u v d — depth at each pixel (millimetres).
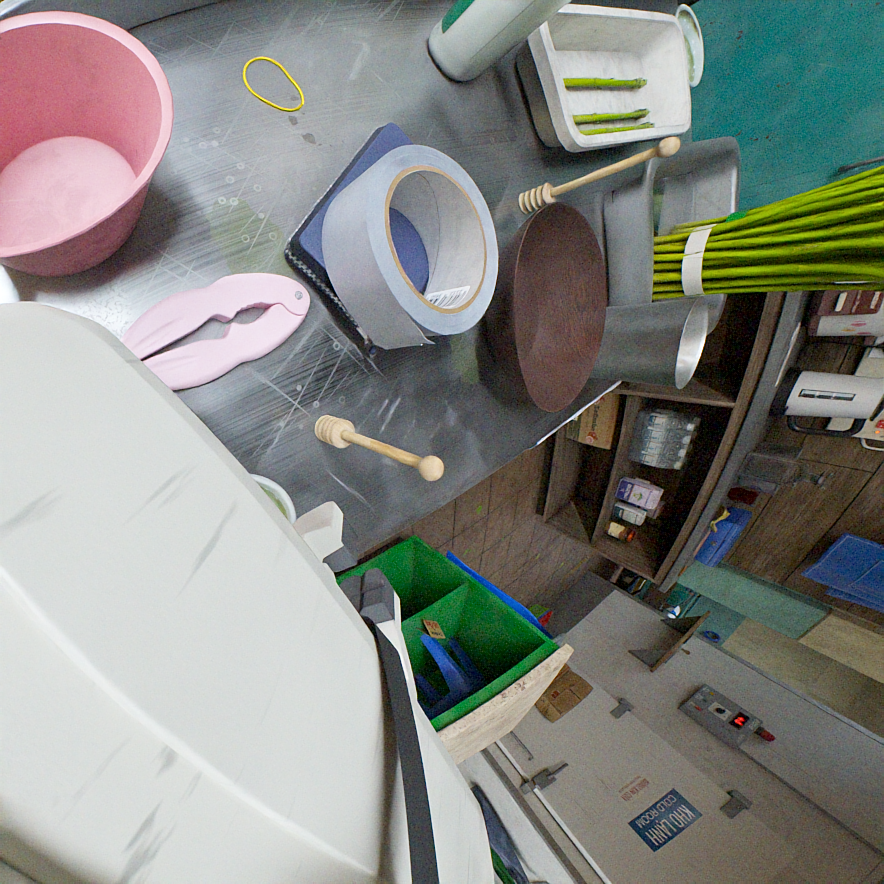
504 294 115
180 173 138
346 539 74
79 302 176
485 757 1095
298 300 156
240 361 176
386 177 82
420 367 180
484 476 214
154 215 151
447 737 441
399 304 109
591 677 875
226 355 173
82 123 112
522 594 1355
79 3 62
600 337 101
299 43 82
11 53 62
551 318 132
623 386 439
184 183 141
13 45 58
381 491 224
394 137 94
